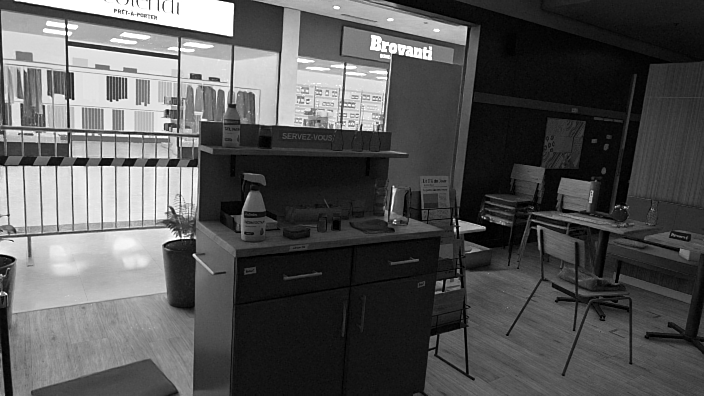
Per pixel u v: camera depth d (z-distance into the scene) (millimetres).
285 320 1855
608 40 6324
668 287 4434
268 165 2178
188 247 3366
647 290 4574
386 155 2357
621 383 2806
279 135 2182
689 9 4999
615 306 3965
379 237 2035
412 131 6279
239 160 2097
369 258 2036
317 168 2326
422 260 2218
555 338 3348
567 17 5752
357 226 2140
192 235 3328
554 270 4993
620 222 3848
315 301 1919
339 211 2223
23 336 2804
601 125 6600
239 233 1895
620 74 6637
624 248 4238
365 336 2104
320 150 2202
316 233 1991
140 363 2575
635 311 3993
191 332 3016
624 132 6917
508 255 5440
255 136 2118
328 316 1969
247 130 2093
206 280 1985
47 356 2612
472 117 5148
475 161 5300
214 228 1941
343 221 2256
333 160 2369
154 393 2329
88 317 3109
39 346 2708
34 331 2873
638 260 4144
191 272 3306
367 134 2456
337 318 1998
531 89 5618
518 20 5278
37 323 2975
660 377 2914
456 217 2769
